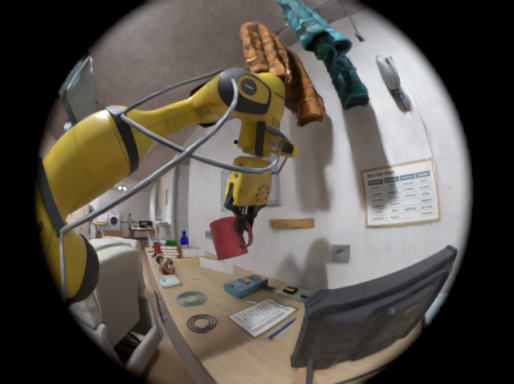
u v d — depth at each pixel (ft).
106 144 0.377
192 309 1.544
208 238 4.662
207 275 2.829
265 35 1.298
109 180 0.452
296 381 0.499
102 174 0.405
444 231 0.799
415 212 1.135
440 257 0.418
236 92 0.592
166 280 2.313
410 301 0.377
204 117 0.966
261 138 0.912
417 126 1.086
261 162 1.028
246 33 1.094
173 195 9.190
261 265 2.946
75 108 1.309
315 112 1.621
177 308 1.504
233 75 0.653
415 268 0.465
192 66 3.165
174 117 0.842
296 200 2.494
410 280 0.421
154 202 17.070
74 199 0.329
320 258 2.064
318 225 2.161
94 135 0.334
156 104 4.424
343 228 1.867
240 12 1.730
